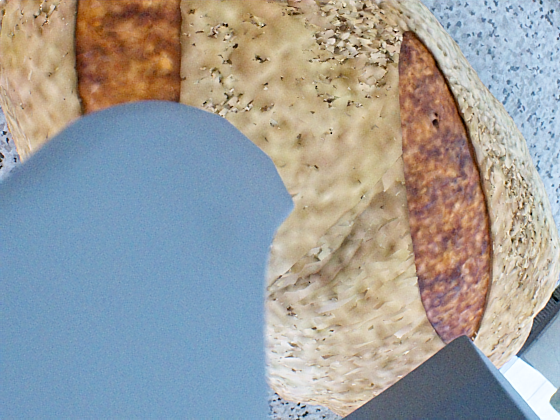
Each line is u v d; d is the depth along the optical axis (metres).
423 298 0.139
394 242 0.131
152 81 0.112
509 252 0.151
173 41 0.113
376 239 0.129
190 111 0.057
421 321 0.139
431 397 0.070
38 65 0.111
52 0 0.110
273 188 0.057
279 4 0.122
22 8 0.111
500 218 0.148
